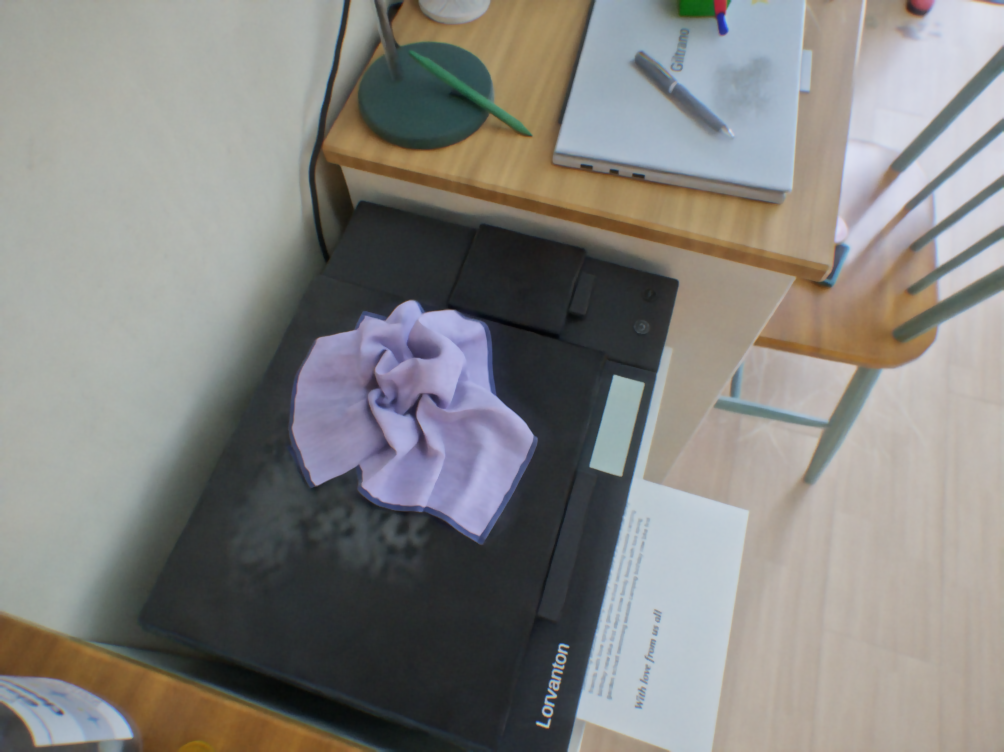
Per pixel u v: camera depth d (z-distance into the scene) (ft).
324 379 1.930
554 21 2.452
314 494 1.799
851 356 2.950
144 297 1.680
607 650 1.868
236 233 1.989
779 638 3.817
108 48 1.385
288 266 2.341
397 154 2.179
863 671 3.738
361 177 2.330
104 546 1.786
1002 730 3.611
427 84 2.216
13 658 1.376
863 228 3.243
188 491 2.105
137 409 1.767
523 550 1.728
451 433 1.855
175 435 1.961
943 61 5.833
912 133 5.479
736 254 2.033
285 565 1.718
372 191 2.380
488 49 2.391
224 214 1.908
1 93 1.196
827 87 2.287
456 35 2.426
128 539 1.877
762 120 2.127
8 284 1.306
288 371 1.962
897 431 4.355
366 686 1.593
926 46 5.918
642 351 2.047
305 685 1.602
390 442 1.749
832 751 3.572
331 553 1.730
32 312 1.375
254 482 1.816
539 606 1.678
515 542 1.738
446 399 1.802
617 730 1.782
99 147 1.427
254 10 1.799
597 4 2.381
